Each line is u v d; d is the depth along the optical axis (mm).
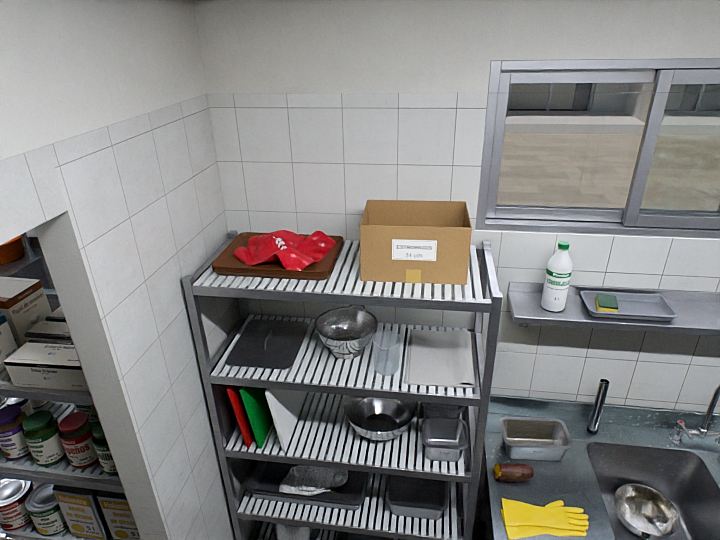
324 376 1800
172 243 1609
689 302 1861
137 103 1387
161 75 1500
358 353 1903
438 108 1702
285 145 1844
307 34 1661
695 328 1713
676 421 2039
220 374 1823
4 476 1786
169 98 1551
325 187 1895
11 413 1779
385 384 1753
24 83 1006
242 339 2009
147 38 1419
